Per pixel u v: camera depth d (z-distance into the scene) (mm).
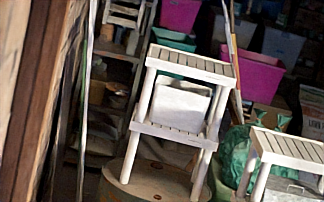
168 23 8542
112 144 6329
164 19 8532
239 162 3870
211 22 8696
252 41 9988
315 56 11600
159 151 7027
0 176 2001
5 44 1534
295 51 8507
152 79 3472
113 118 7654
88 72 3883
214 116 3484
